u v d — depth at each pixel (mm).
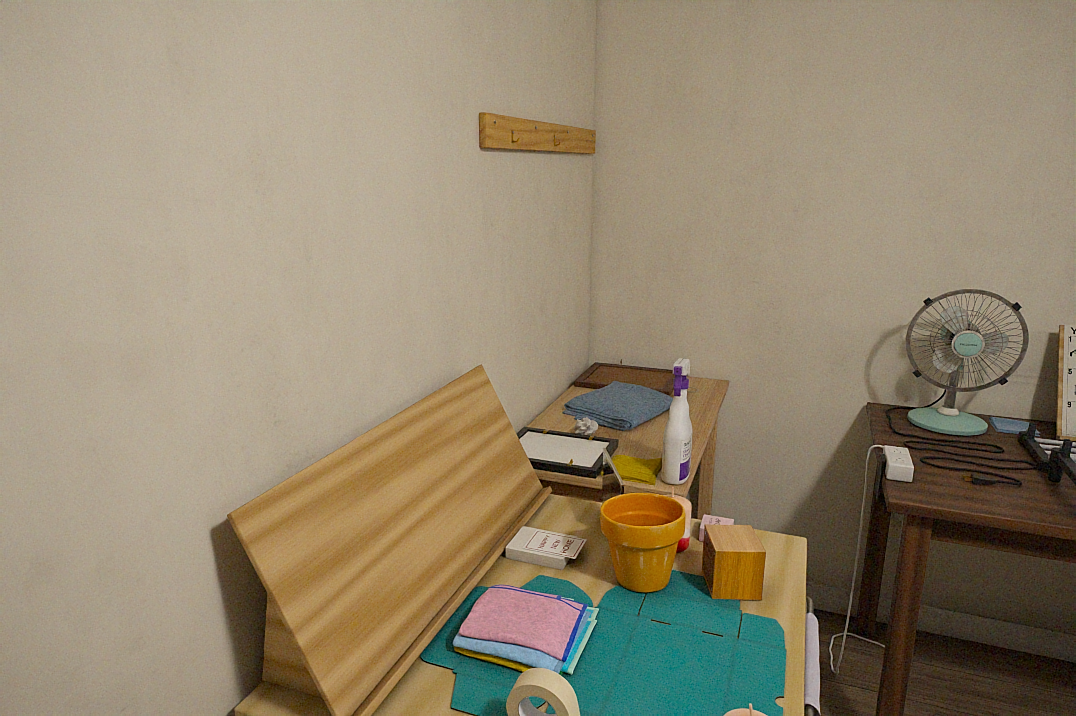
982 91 1877
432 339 1389
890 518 2219
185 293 824
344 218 1090
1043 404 2002
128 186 743
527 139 1701
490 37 1504
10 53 626
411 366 1322
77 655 740
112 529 764
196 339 845
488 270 1605
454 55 1366
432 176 1330
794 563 1273
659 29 2119
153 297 784
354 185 1106
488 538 1292
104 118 712
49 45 656
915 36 1900
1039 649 2153
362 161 1120
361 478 1074
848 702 1963
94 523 743
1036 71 1827
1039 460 1685
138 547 797
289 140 961
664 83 2151
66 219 685
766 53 2034
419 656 1030
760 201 2135
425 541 1143
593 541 1345
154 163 770
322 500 993
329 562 962
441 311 1413
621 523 1138
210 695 922
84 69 689
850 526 2275
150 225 772
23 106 640
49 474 693
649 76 2161
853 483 2239
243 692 980
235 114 869
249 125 892
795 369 2217
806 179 2076
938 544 2193
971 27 1853
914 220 2004
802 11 1978
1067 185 1862
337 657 915
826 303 2138
